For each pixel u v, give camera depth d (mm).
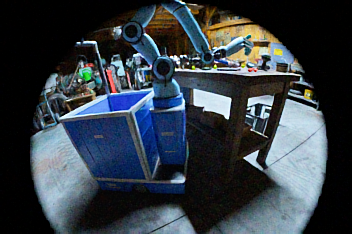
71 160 1494
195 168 1225
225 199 933
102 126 671
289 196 879
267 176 1065
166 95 739
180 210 894
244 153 917
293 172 1063
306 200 821
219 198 945
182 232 770
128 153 764
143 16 540
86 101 2995
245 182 1041
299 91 2651
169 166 1007
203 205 920
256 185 1004
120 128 668
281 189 941
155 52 644
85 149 782
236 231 741
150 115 794
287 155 1257
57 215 876
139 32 572
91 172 906
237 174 1121
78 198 1021
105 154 788
